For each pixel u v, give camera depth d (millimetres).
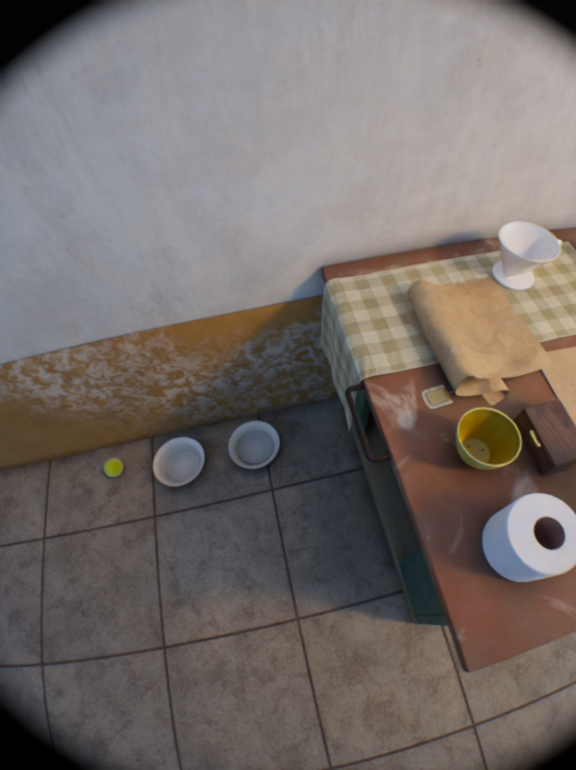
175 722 943
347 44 539
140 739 916
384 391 722
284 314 1022
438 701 953
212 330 1010
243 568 1162
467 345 726
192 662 1027
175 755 896
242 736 925
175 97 552
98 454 1378
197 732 930
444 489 620
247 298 948
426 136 697
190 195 697
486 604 527
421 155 729
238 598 1117
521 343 764
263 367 1200
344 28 518
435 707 945
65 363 979
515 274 835
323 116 630
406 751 891
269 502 1267
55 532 1230
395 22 520
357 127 658
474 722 917
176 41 486
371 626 1065
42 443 1269
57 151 567
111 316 892
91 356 982
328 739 917
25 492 1306
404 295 847
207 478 1318
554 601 522
